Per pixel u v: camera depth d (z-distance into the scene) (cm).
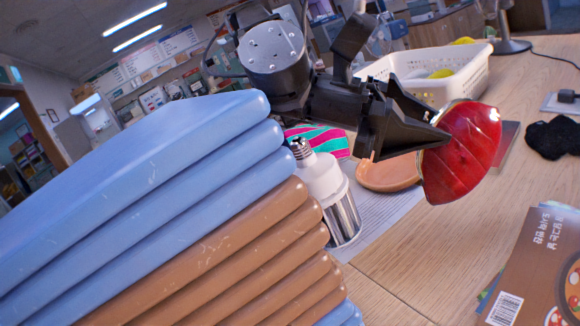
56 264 15.3
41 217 17.8
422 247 37.8
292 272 24.4
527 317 20.3
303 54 23.8
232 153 20.2
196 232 19.8
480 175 27.0
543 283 22.0
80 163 48.8
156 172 17.8
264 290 23.2
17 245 13.8
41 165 508.9
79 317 16.2
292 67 23.6
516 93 59.8
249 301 23.2
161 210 18.3
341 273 26.5
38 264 14.4
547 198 31.9
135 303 18.0
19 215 30.4
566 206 28.4
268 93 27.2
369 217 48.9
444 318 27.0
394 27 252.2
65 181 33.4
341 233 45.7
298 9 744.2
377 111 24.4
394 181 52.9
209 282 20.6
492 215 35.6
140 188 17.4
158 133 24.0
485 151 26.3
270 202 21.9
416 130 26.5
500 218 34.3
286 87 26.0
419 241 39.0
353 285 37.8
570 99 43.3
